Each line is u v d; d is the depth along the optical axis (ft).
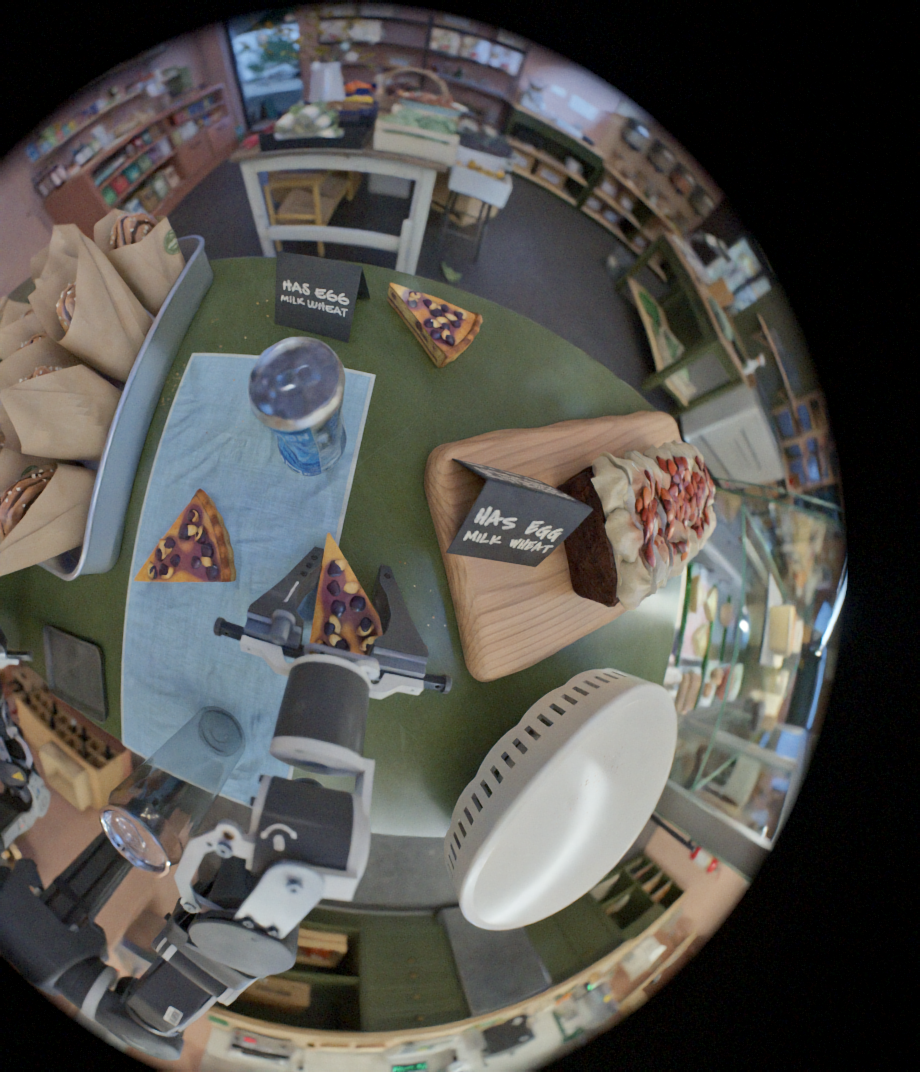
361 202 4.198
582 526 0.695
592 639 0.928
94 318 0.533
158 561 0.844
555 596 0.807
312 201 3.414
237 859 0.430
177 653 0.923
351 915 3.552
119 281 0.549
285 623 0.621
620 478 0.530
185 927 0.345
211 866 3.724
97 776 2.758
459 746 0.917
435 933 2.992
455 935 2.810
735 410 1.953
